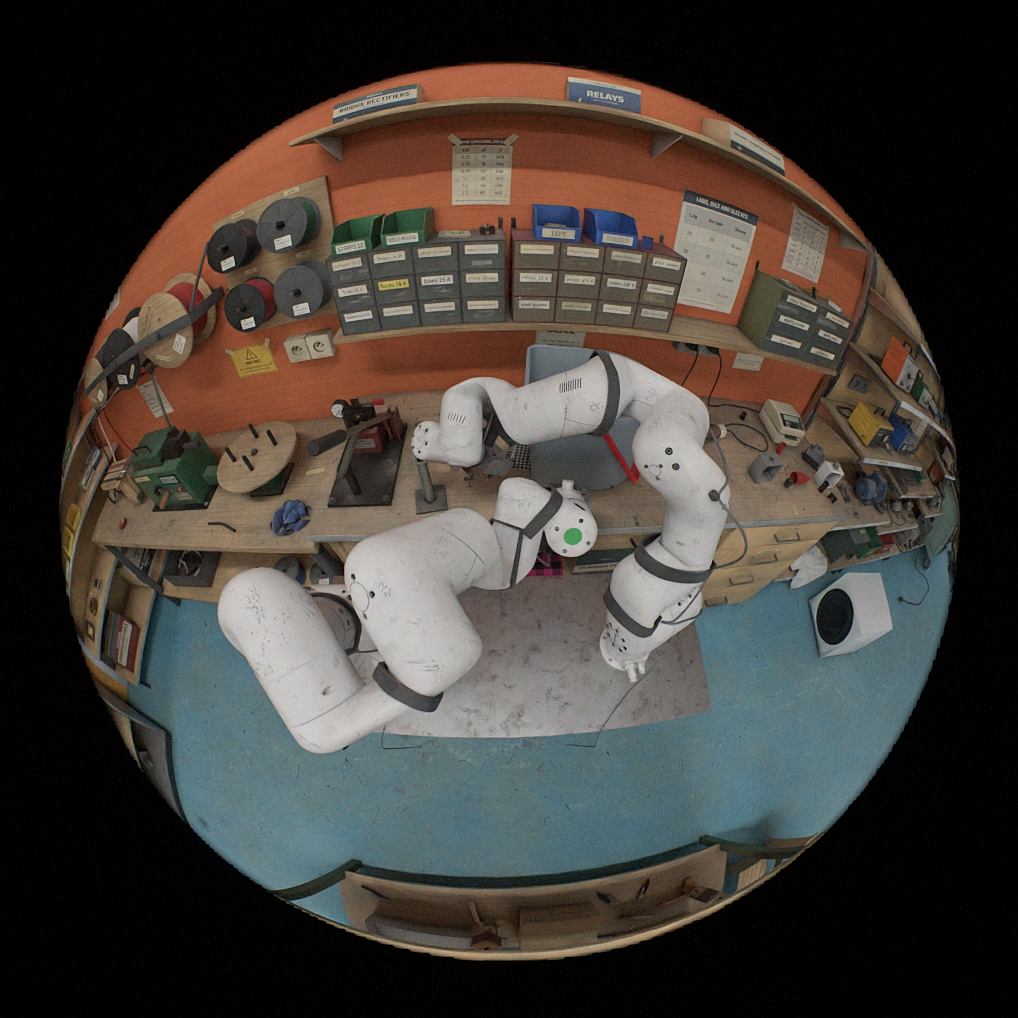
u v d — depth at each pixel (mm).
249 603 230
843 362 979
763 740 1210
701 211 678
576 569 1514
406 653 256
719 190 609
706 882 693
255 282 724
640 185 648
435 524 331
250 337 932
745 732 1250
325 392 1173
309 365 1070
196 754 1051
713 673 1441
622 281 759
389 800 1119
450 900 740
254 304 743
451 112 438
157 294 538
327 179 571
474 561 342
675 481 363
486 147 574
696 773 1167
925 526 1447
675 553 451
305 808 1035
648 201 686
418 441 642
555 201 708
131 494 936
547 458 853
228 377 1039
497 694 720
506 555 507
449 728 672
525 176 649
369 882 751
